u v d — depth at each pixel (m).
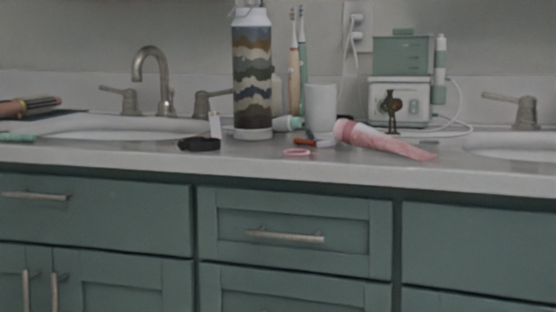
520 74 1.390
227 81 1.597
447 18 1.422
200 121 1.483
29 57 1.803
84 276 1.196
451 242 0.961
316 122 1.283
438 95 1.303
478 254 0.951
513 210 0.929
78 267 1.197
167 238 1.124
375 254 1.003
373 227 0.997
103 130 1.574
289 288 1.062
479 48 1.411
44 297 1.233
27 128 1.441
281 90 1.492
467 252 0.956
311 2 1.515
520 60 1.388
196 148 1.085
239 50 1.184
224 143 1.173
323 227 1.032
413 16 1.444
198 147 1.085
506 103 1.391
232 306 1.112
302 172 0.996
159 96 1.667
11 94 1.817
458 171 0.919
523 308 0.944
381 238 0.995
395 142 1.033
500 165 0.955
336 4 1.497
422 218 0.969
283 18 1.544
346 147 1.118
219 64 1.619
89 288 1.205
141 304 1.173
